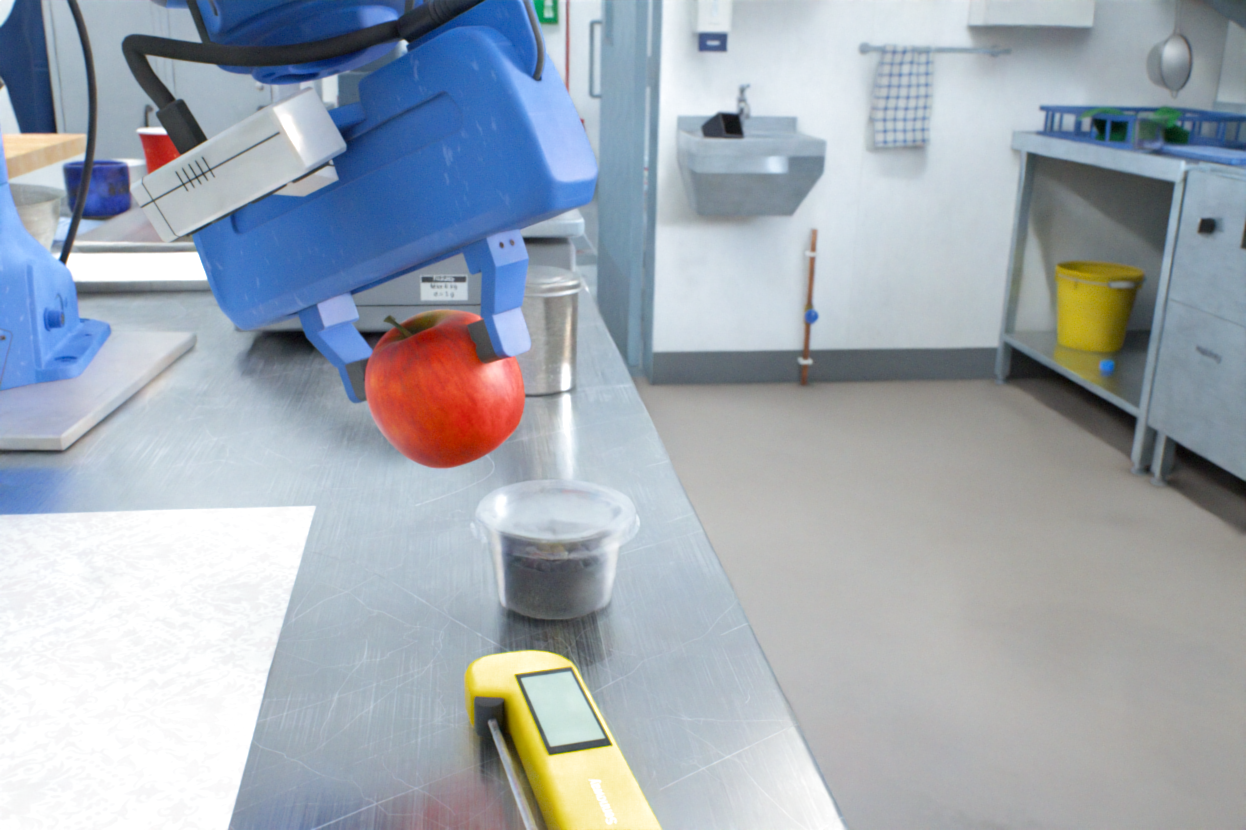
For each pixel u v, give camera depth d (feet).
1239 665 7.618
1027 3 12.262
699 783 1.410
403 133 1.477
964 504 10.198
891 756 6.576
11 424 2.514
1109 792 6.294
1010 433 12.086
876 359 13.776
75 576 1.903
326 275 1.607
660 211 12.948
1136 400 11.181
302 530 2.096
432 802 1.366
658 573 1.962
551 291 2.837
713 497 10.244
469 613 1.814
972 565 9.007
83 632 1.727
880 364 13.801
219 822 1.319
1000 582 8.731
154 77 1.399
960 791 6.279
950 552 9.230
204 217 1.433
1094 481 10.798
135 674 1.610
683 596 1.883
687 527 2.149
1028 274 13.710
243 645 1.700
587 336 3.503
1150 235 13.752
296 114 1.323
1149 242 13.777
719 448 11.473
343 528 2.115
